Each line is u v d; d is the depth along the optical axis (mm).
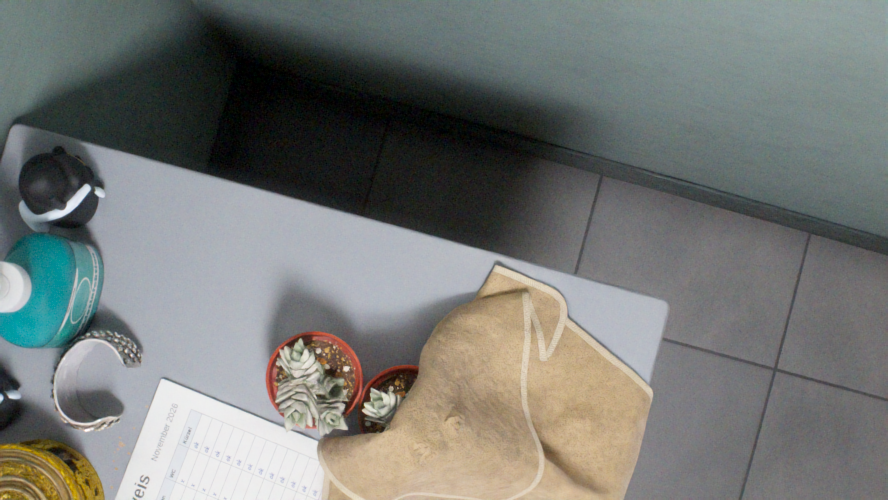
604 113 1188
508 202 1540
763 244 1535
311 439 795
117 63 1010
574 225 1538
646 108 1114
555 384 795
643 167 1431
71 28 882
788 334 1528
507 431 740
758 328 1529
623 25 866
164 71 1156
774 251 1534
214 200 809
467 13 953
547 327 794
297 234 807
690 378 1526
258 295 805
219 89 1398
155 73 1128
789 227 1533
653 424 1523
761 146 1135
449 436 701
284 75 1450
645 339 802
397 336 803
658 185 1496
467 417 719
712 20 794
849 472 1518
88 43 927
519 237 1538
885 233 1408
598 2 827
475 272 805
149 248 807
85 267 756
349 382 754
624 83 1041
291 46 1281
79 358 797
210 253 807
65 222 765
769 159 1183
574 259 1536
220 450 795
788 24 756
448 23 1001
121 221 808
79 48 911
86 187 761
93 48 941
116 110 1043
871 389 1524
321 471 794
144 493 794
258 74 1485
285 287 805
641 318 802
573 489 757
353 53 1231
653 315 802
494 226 1538
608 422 788
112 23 969
